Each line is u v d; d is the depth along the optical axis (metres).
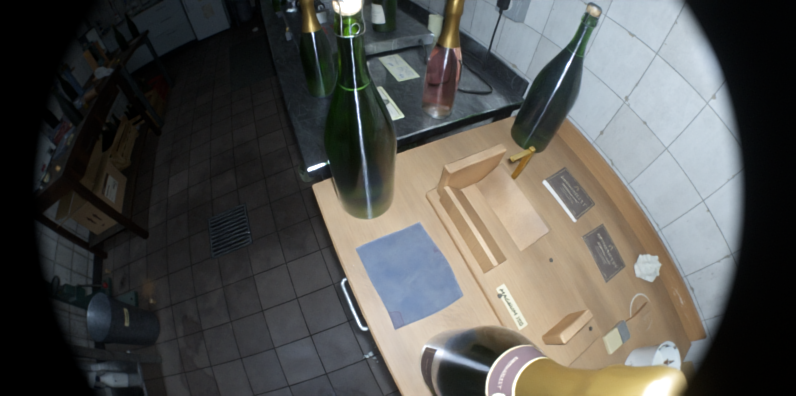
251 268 1.292
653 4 0.258
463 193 0.526
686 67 0.258
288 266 1.310
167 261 1.270
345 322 1.172
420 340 0.399
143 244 1.312
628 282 0.430
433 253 0.479
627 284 0.428
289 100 0.707
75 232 0.988
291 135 1.794
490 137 0.638
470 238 0.447
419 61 0.820
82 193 0.798
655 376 0.051
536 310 0.402
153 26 2.228
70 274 0.837
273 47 0.899
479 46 0.804
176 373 0.933
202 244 1.347
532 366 0.140
